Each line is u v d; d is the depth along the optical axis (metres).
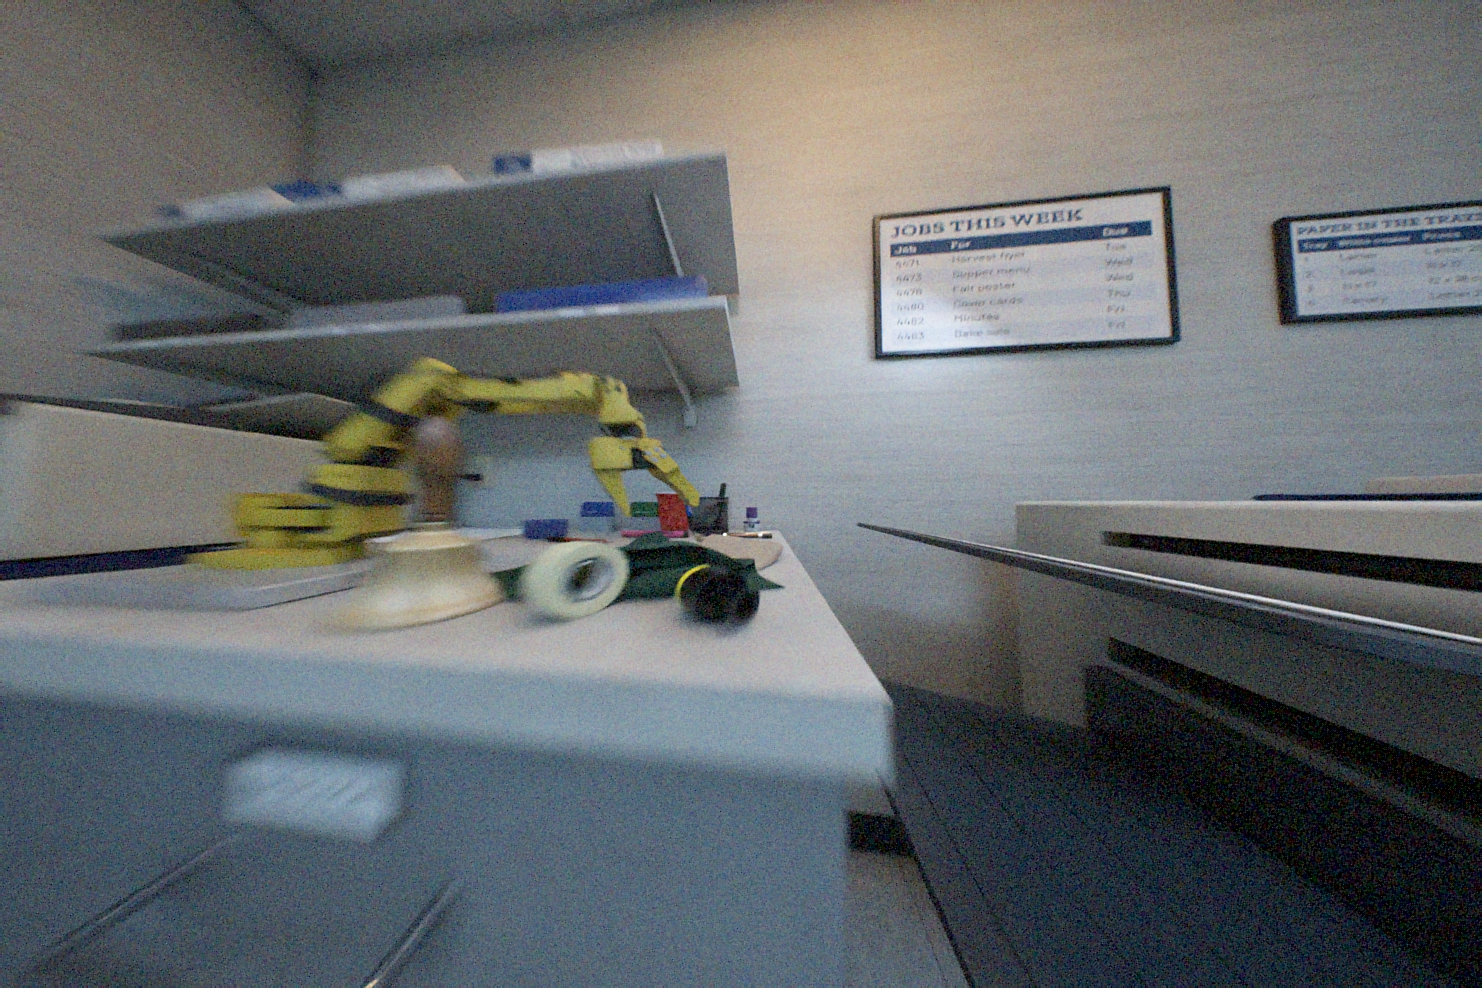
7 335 0.558
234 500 0.263
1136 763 0.331
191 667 0.140
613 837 0.123
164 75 0.705
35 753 0.160
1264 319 0.622
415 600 0.168
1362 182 0.614
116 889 0.150
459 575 0.187
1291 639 0.252
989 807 0.241
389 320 0.515
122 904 0.126
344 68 0.930
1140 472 0.634
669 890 0.119
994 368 0.677
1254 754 0.257
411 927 0.120
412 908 0.131
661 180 0.475
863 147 0.734
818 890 0.113
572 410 0.312
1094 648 0.400
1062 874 0.201
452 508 0.816
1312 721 0.247
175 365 0.600
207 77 0.760
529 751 0.129
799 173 0.749
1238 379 0.622
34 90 0.579
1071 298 0.656
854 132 0.738
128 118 0.665
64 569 0.284
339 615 0.160
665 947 0.119
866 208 0.726
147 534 0.376
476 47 0.878
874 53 0.742
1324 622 0.074
